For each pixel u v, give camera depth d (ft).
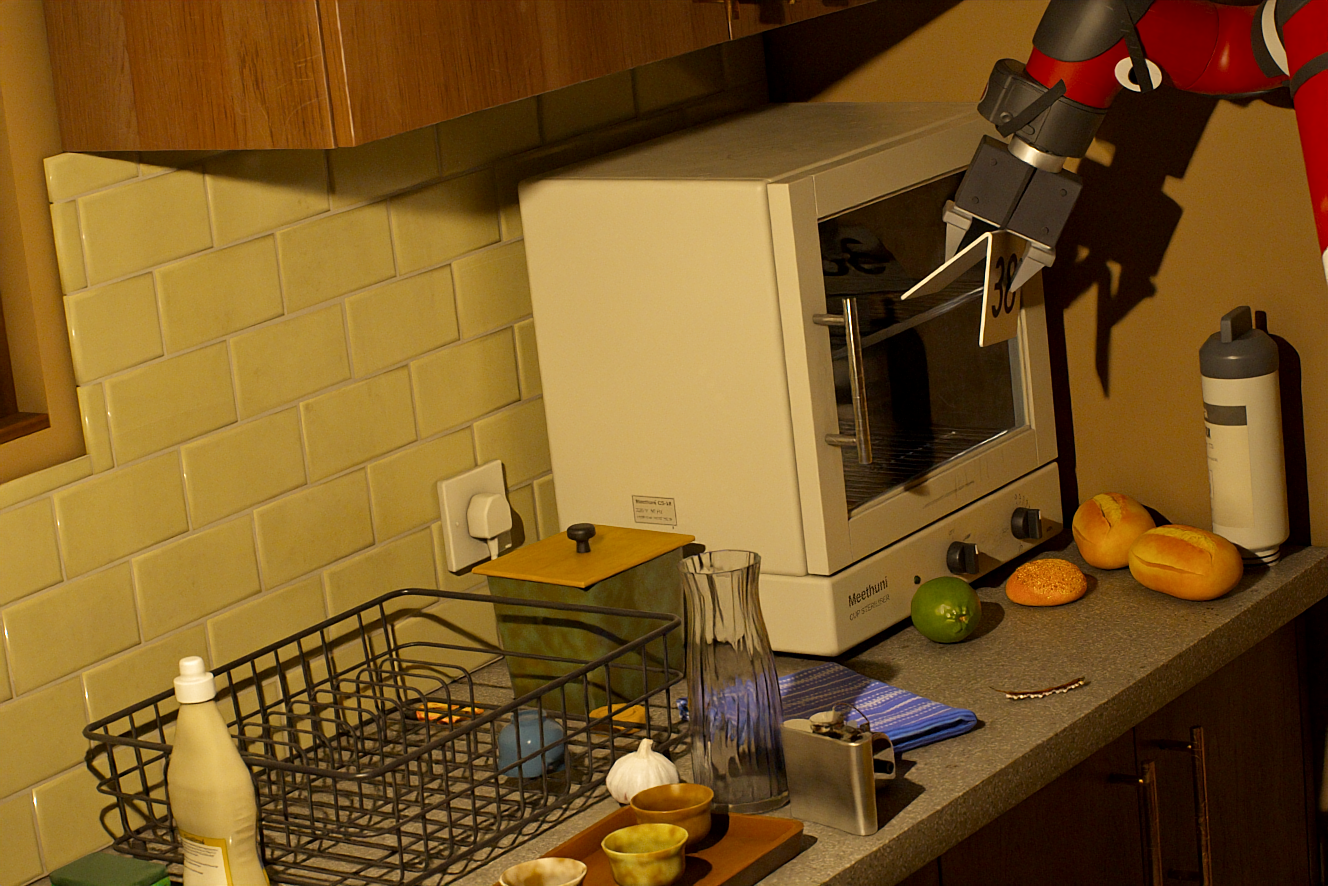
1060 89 9.797
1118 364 11.095
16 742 8.962
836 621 10.088
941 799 8.937
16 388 9.109
